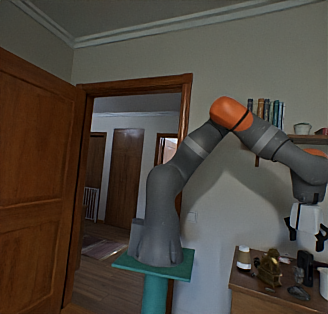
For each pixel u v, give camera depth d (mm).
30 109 1473
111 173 4719
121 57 1833
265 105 1191
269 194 1307
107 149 4812
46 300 1712
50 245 1705
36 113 1515
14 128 1384
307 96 1270
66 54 1983
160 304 940
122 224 4514
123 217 4515
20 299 1518
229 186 1403
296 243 1233
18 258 1475
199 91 1535
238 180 1384
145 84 1702
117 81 1803
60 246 1794
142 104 3920
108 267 2741
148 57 1727
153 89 1736
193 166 956
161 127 4331
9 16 1530
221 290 1370
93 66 1950
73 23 1785
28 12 1626
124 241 3734
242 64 1432
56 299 1801
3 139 1329
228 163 1417
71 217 1884
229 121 832
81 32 1896
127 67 1800
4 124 1329
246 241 1336
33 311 1616
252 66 1406
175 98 3421
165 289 957
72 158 1848
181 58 1612
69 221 1866
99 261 2885
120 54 1840
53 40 1851
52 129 1646
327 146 1213
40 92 1536
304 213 793
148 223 946
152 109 4196
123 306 2017
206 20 1535
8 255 1413
